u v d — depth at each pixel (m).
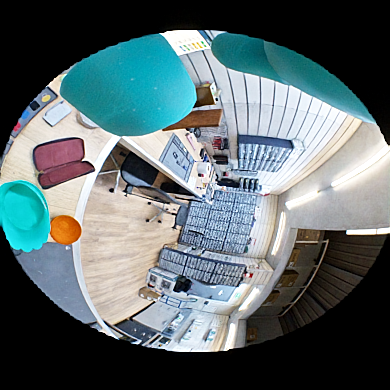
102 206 1.045
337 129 0.381
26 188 0.084
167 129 0.603
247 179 2.086
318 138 0.629
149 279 1.716
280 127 0.741
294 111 0.498
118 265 1.171
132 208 1.494
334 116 0.289
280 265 1.469
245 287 2.031
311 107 0.366
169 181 2.295
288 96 0.384
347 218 0.446
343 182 0.568
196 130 0.971
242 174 1.971
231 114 0.774
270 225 2.563
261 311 1.332
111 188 1.116
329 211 0.756
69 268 0.168
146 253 1.813
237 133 1.025
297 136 0.753
